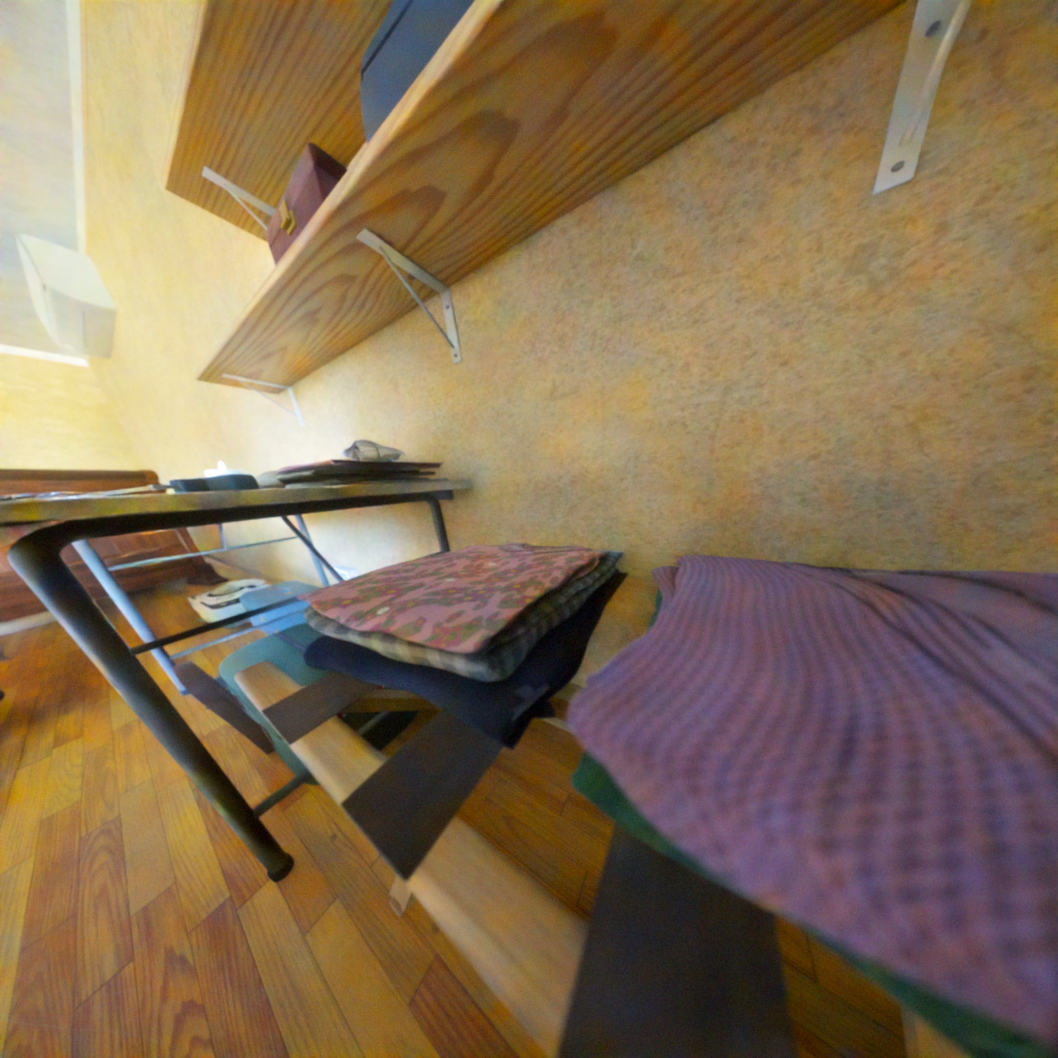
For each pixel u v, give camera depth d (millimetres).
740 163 273
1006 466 255
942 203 228
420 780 151
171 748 300
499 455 541
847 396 289
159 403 1714
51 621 1405
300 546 1303
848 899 51
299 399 851
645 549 457
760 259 287
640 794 76
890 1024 266
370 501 452
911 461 282
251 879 399
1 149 1047
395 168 291
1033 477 250
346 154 473
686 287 323
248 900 378
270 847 383
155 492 1622
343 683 232
